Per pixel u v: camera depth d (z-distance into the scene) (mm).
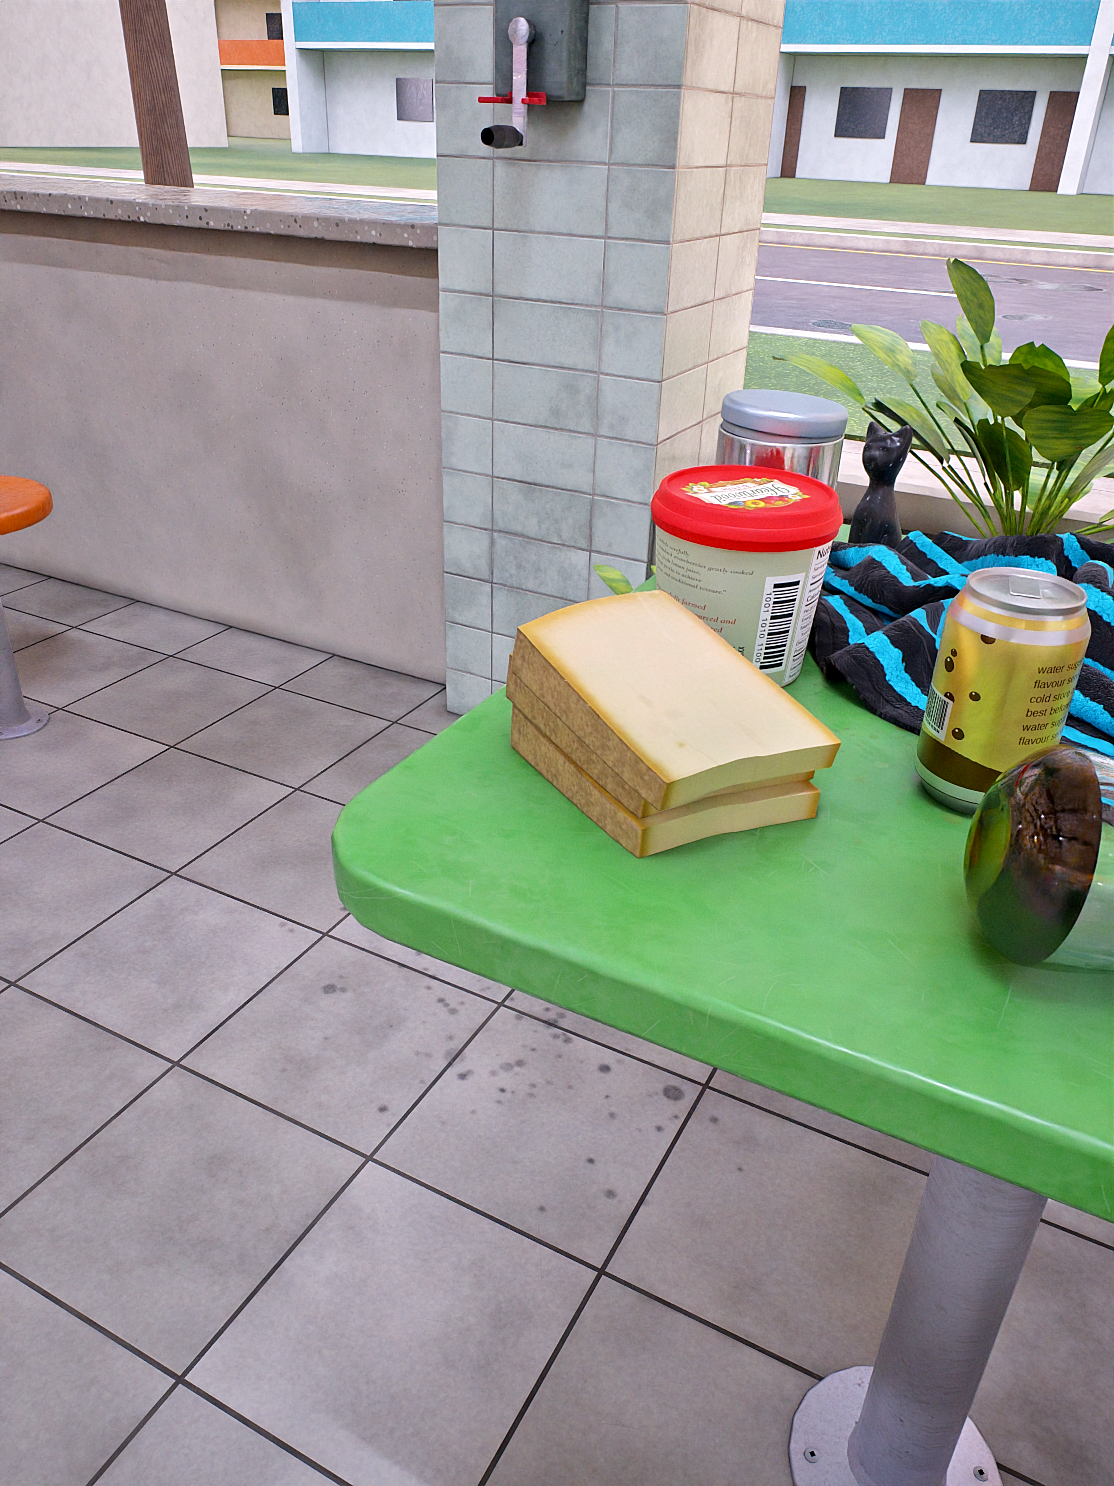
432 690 2357
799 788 555
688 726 525
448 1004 1522
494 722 640
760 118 1853
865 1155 1320
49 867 1766
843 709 669
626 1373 1080
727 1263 1188
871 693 666
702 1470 1004
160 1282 1147
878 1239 1220
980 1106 401
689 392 1887
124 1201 1231
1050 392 1566
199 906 1692
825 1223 1236
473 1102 1371
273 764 2068
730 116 1742
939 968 463
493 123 1715
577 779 556
